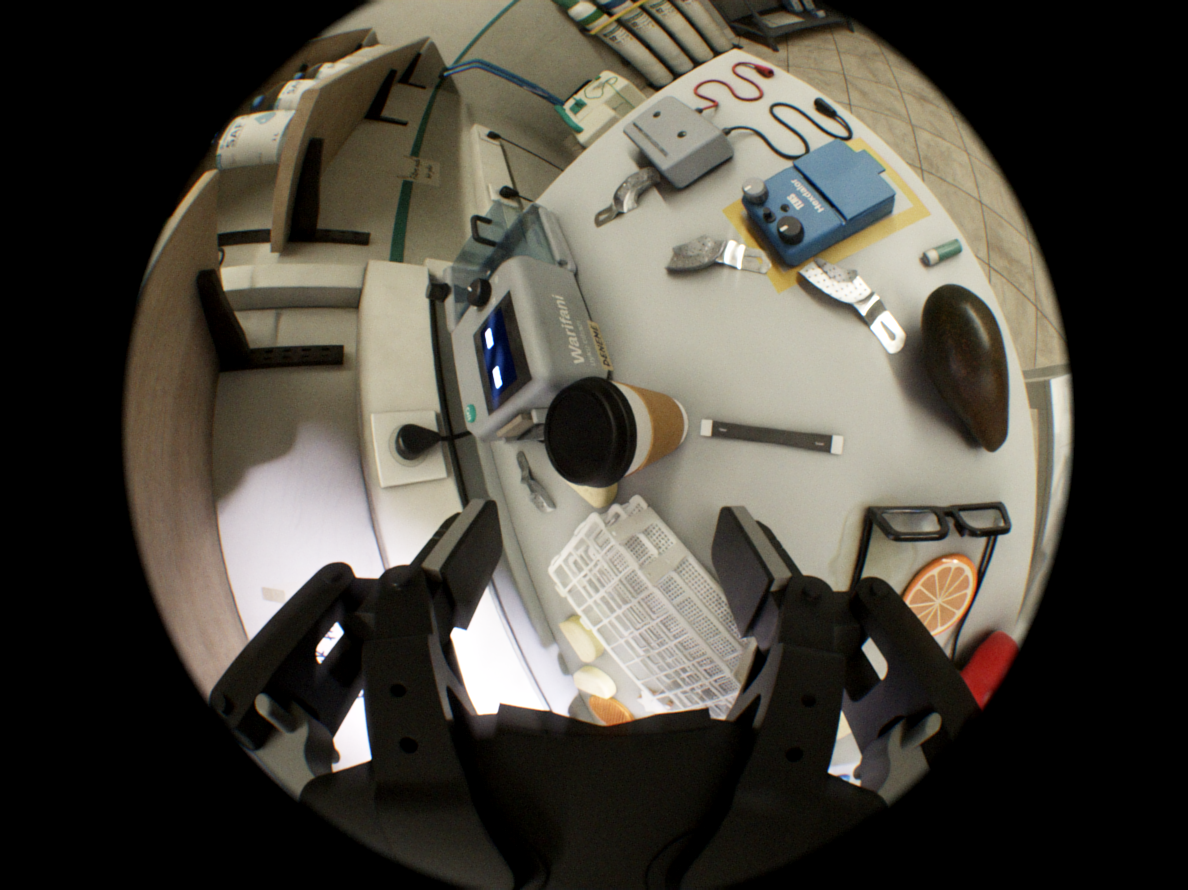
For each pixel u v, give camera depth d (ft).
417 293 1.247
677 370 0.814
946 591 0.279
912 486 0.410
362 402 0.934
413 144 1.736
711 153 0.570
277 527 0.651
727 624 0.725
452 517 0.280
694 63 2.621
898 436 0.438
